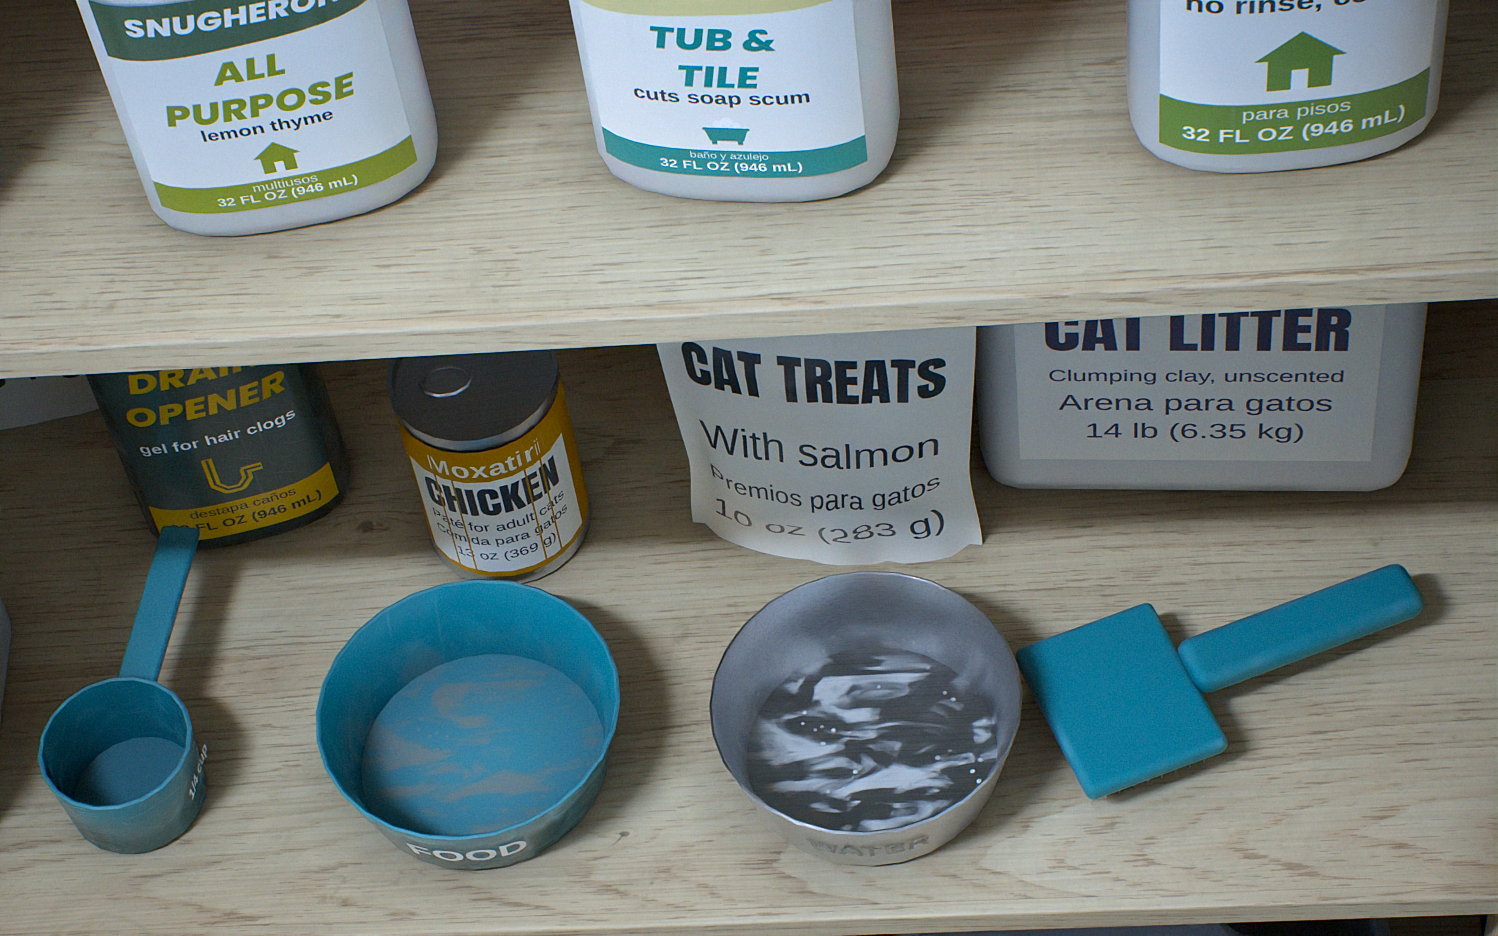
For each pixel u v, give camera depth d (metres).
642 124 1.082
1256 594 1.477
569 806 1.419
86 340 1.109
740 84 1.057
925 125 1.118
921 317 1.083
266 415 1.486
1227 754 1.434
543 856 1.446
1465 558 1.475
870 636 1.476
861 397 1.417
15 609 1.554
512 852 1.427
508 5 1.172
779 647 1.464
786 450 1.452
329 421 1.523
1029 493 1.522
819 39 1.040
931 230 1.092
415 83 1.096
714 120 1.073
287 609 1.536
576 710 1.481
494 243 1.112
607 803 1.457
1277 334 1.402
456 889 1.442
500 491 1.468
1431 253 1.063
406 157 1.110
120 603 1.549
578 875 1.439
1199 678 1.424
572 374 1.592
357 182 1.109
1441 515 1.489
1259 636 1.430
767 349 1.408
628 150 1.097
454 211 1.122
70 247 1.133
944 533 1.492
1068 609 1.485
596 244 1.106
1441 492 1.496
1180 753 1.409
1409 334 1.399
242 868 1.461
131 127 1.087
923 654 1.475
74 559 1.566
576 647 1.472
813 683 1.474
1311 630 1.429
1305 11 1.025
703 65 1.052
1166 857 1.410
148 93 1.067
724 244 1.100
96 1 1.038
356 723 1.477
